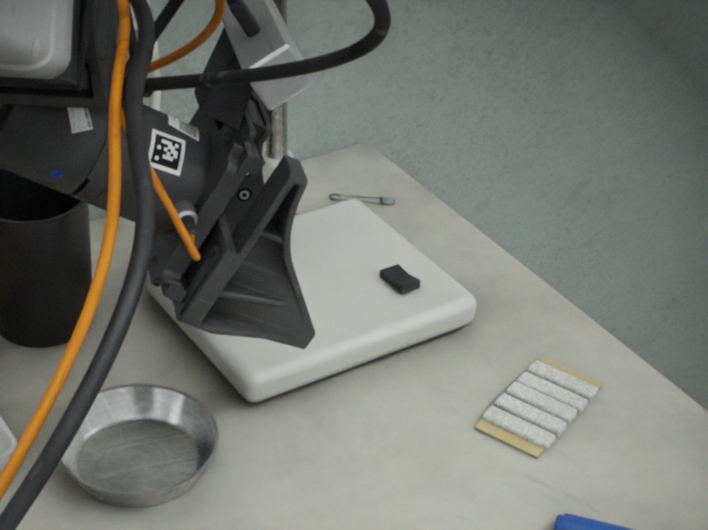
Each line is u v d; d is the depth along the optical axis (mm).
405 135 1122
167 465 788
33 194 873
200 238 667
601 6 1156
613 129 1265
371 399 846
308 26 999
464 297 886
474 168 1192
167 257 674
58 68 538
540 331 906
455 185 1192
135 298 398
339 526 760
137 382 851
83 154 633
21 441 396
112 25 603
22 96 603
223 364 838
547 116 1204
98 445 799
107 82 602
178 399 811
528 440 817
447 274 908
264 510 768
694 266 1484
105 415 812
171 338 887
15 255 823
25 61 513
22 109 615
